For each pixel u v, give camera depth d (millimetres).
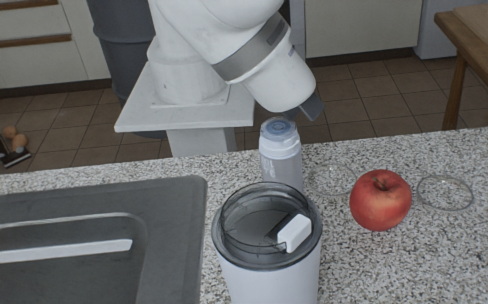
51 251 602
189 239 530
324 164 596
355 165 608
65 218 579
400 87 2448
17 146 2278
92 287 643
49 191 618
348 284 468
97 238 596
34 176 653
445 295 449
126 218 577
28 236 590
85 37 2472
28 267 618
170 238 534
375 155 620
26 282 633
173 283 485
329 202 559
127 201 591
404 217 500
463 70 1397
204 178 615
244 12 349
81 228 586
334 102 2396
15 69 2566
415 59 2666
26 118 2551
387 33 2524
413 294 453
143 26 1949
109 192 608
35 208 597
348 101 2391
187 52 731
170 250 520
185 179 611
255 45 393
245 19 357
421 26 2525
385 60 2691
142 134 2305
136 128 737
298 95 419
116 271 628
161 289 481
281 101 425
